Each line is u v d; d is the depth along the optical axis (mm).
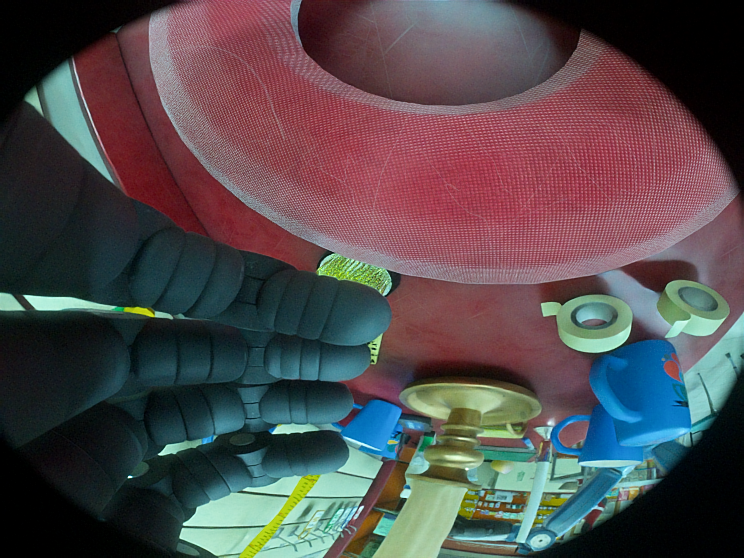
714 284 89
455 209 91
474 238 97
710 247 80
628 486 750
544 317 185
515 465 2745
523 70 75
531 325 196
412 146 84
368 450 470
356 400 504
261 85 81
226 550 169
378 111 84
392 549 115
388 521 555
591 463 185
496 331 217
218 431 57
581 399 243
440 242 106
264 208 135
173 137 184
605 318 140
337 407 70
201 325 56
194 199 237
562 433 336
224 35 60
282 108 86
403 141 85
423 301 225
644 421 99
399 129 84
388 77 104
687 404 84
